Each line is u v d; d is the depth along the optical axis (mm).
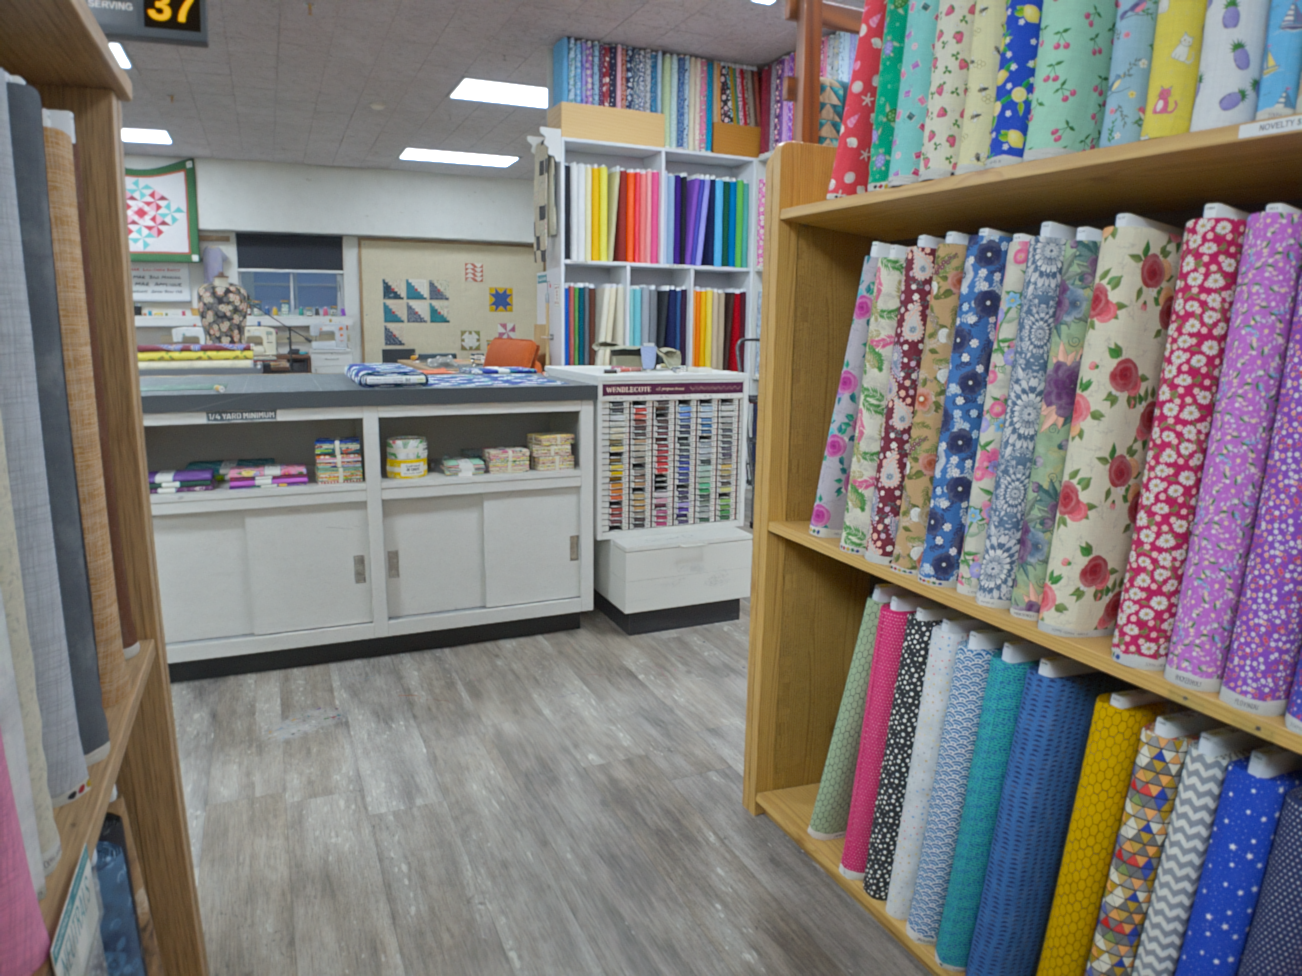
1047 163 1123
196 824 1877
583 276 5501
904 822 1524
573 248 5163
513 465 2948
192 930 1078
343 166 9217
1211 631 974
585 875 1748
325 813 1944
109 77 845
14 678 513
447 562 2914
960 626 1473
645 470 3164
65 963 496
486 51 5239
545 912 1631
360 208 9383
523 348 5334
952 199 1360
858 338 1608
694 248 5503
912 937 1477
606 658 2908
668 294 5491
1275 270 915
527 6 4459
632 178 5252
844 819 1781
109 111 889
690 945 1548
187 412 2457
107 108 888
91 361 792
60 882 553
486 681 2702
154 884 1048
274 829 1873
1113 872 1136
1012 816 1295
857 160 1557
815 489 1881
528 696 2599
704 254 5619
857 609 1993
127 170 8327
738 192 5575
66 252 742
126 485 961
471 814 1961
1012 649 1334
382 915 1607
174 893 1061
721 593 3224
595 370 3318
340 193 9268
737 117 5475
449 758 2215
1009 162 1197
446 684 2672
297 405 2569
